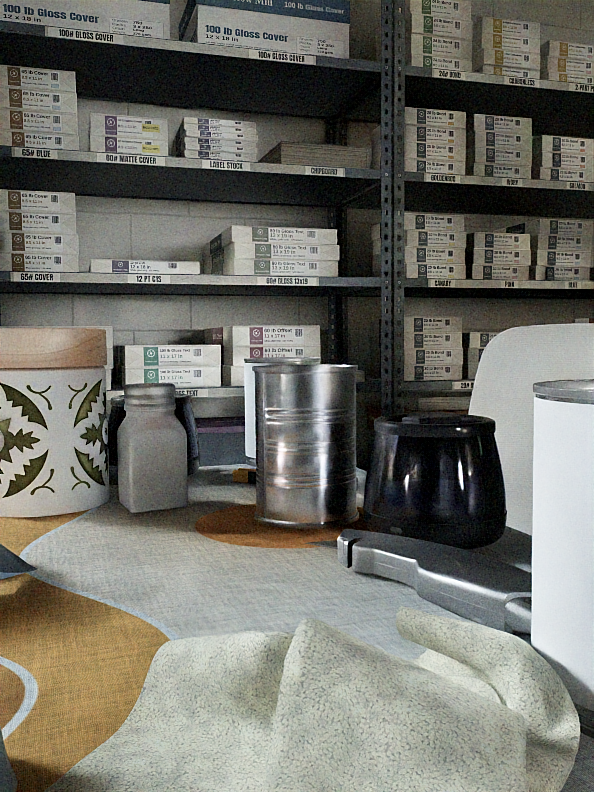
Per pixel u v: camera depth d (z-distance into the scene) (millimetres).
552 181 2463
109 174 2213
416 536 441
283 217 2737
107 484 595
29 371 539
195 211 2642
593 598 233
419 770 191
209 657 244
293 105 2588
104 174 2213
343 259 2792
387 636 320
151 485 558
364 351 2865
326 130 2763
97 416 575
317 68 2243
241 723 234
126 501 565
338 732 203
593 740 236
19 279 2003
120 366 2301
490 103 2593
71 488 556
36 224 2064
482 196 2608
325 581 394
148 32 2143
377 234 2580
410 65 2355
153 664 257
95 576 407
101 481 583
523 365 1646
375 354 2633
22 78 2024
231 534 493
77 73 2269
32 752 233
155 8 2145
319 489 502
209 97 2496
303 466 500
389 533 452
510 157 2466
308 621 236
